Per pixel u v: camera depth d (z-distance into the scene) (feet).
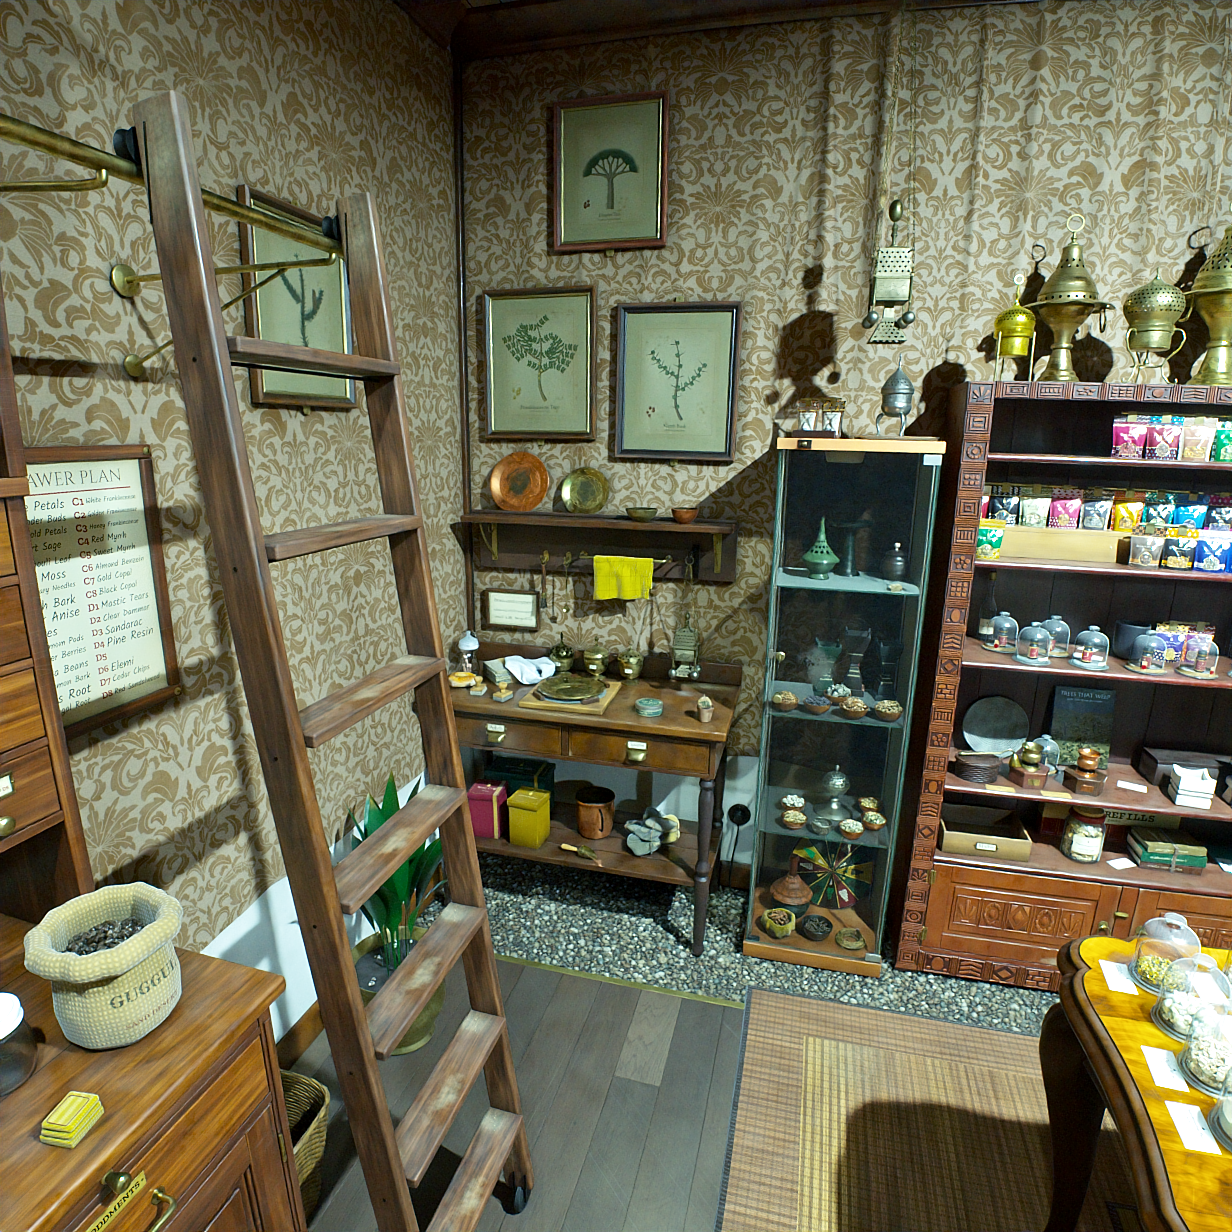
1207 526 6.279
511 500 8.415
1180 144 6.129
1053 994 7.127
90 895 2.992
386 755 7.439
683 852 8.078
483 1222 4.939
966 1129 5.641
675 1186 5.227
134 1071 2.701
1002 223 6.654
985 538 6.459
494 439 8.462
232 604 2.905
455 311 8.116
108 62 3.903
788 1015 6.872
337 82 5.823
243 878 5.523
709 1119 5.786
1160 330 5.704
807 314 7.285
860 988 7.280
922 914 7.286
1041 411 6.872
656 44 7.058
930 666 7.015
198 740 5.029
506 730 7.655
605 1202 5.101
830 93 6.724
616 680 8.394
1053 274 6.210
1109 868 6.884
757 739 8.456
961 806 7.678
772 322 7.394
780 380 7.503
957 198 6.705
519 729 7.611
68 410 3.923
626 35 7.067
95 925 2.999
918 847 7.129
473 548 8.850
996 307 6.829
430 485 7.906
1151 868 6.847
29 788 3.091
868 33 6.570
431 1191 5.149
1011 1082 6.073
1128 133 6.217
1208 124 6.033
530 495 8.357
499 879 9.078
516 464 8.409
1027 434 6.950
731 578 8.000
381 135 6.483
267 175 5.198
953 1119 5.735
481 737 7.755
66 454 3.887
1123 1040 3.423
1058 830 7.459
